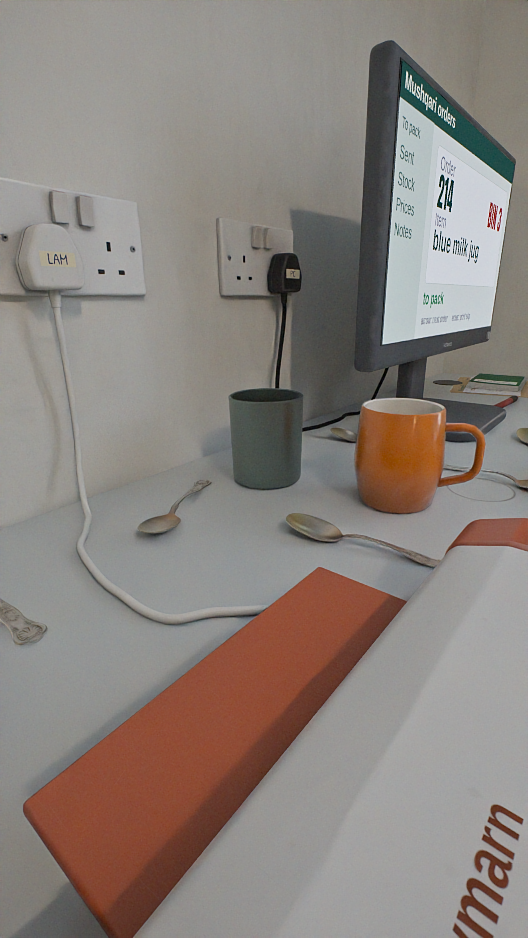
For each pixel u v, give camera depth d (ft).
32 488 1.402
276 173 1.949
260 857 0.353
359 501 1.480
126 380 1.583
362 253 1.609
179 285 1.675
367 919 0.306
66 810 0.475
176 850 0.439
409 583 1.047
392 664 0.541
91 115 1.312
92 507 1.467
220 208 1.750
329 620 0.752
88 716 0.721
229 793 0.489
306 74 1.967
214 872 0.352
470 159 2.025
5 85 1.137
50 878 0.518
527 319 3.613
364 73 2.290
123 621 0.936
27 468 1.378
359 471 1.402
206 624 0.924
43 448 1.403
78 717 0.720
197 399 1.862
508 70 3.264
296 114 1.970
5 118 1.152
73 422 1.408
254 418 1.481
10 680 0.793
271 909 0.315
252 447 1.522
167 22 1.432
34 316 1.304
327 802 0.385
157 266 1.586
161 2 1.404
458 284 2.236
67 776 0.509
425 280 1.913
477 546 0.796
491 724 0.445
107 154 1.371
